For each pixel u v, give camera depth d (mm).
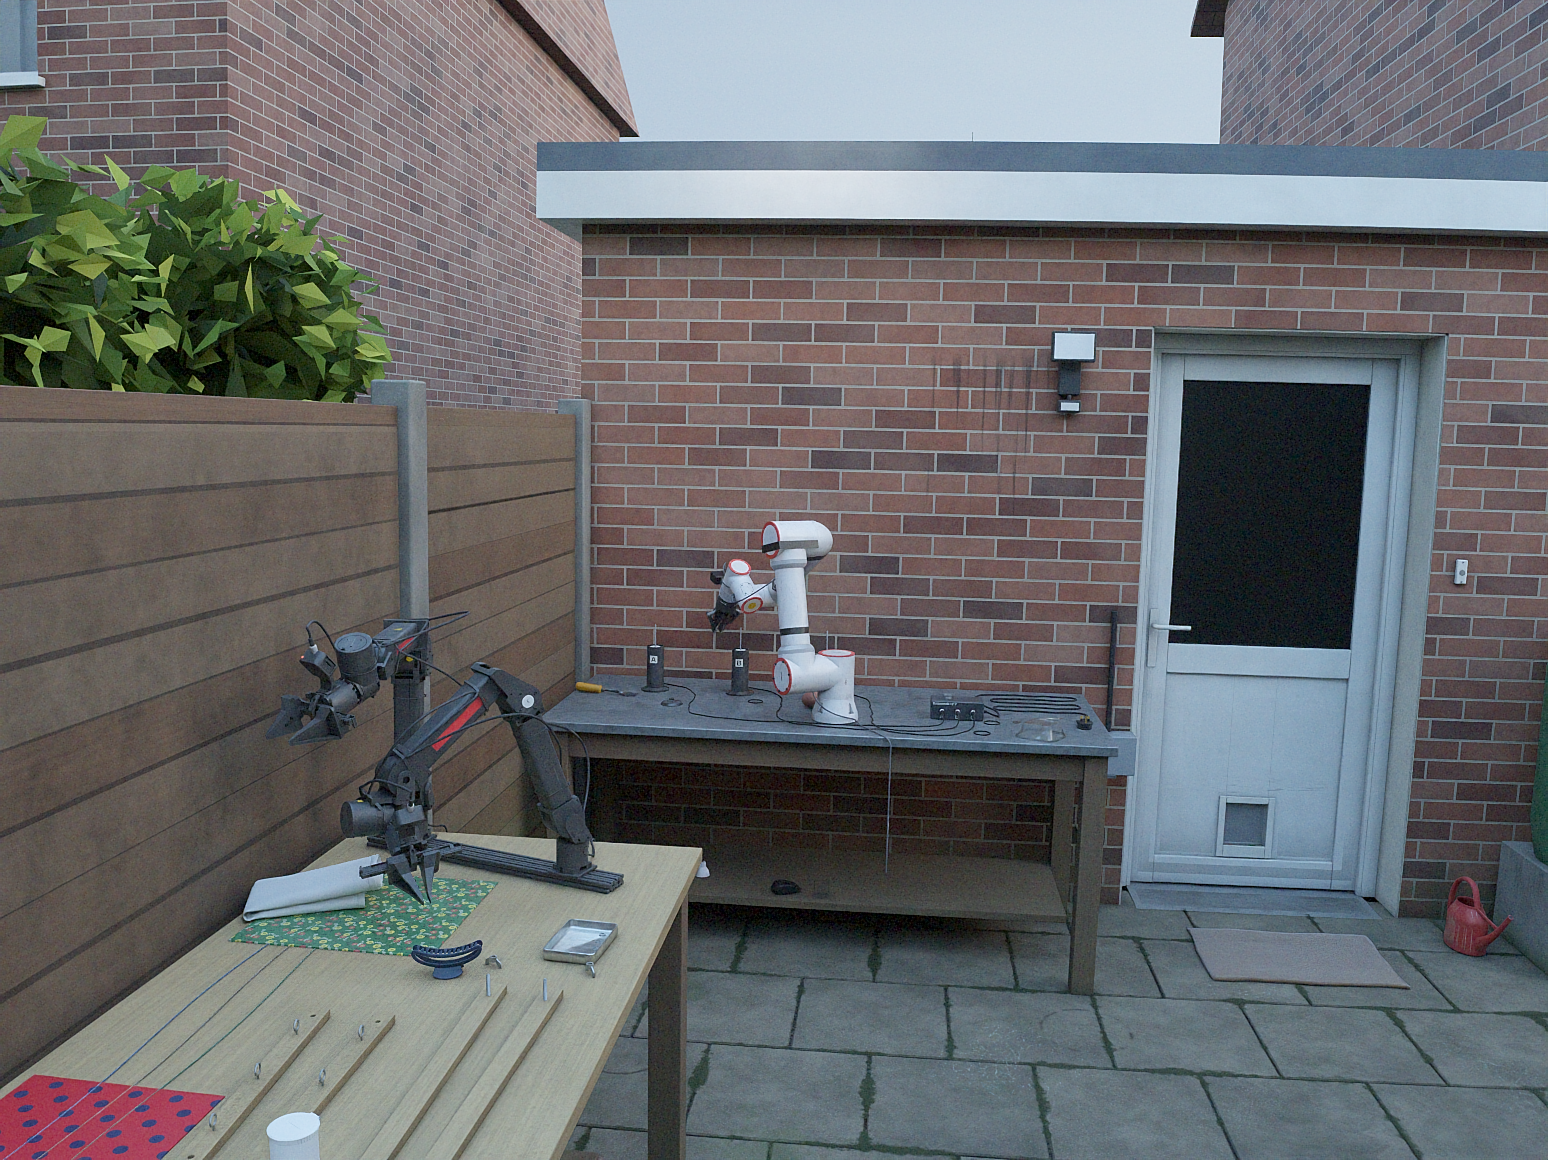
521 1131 1459
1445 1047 3345
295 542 2308
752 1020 3467
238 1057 1606
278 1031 1681
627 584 4425
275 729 1956
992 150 3992
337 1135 1435
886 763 3650
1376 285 4041
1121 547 4231
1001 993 3668
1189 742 4532
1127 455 4192
